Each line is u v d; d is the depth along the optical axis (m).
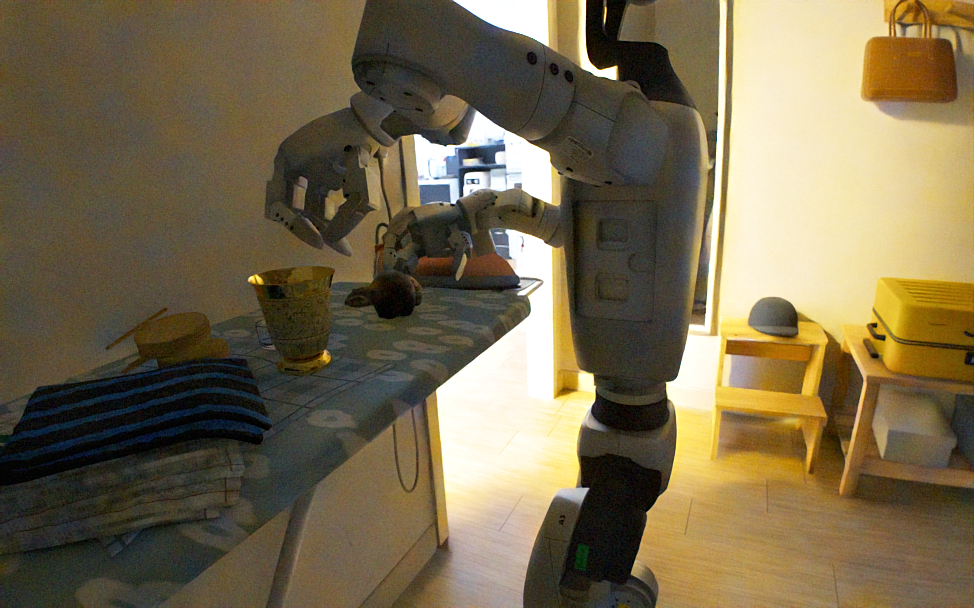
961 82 1.428
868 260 1.731
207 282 0.763
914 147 1.562
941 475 1.400
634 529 0.539
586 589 0.582
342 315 0.723
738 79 1.759
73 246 0.585
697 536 1.450
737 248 1.933
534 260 2.172
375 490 1.196
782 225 1.836
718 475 1.721
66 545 0.281
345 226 0.486
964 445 1.476
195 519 0.306
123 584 0.256
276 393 0.482
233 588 0.844
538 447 1.966
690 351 2.132
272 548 0.921
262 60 0.805
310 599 1.022
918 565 1.222
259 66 0.801
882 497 1.512
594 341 0.548
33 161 0.531
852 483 1.518
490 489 1.734
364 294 0.655
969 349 1.255
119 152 0.622
